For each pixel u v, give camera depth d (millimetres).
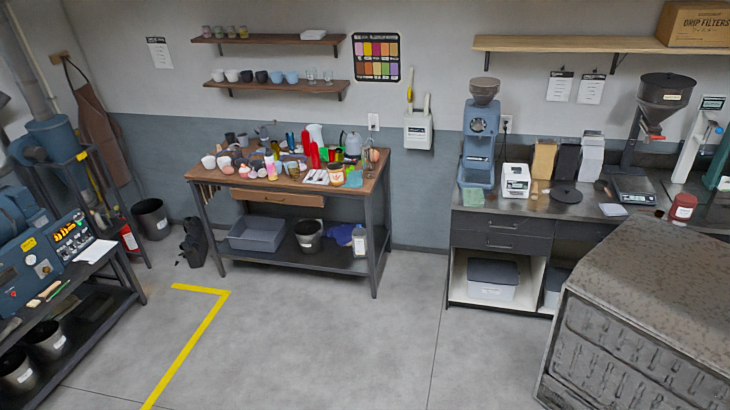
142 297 3098
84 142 3168
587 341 1945
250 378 2608
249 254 3184
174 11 2837
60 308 2924
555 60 2477
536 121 2695
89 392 2581
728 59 2283
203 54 2961
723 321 1586
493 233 2515
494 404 2402
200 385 2585
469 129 2453
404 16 2532
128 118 3415
